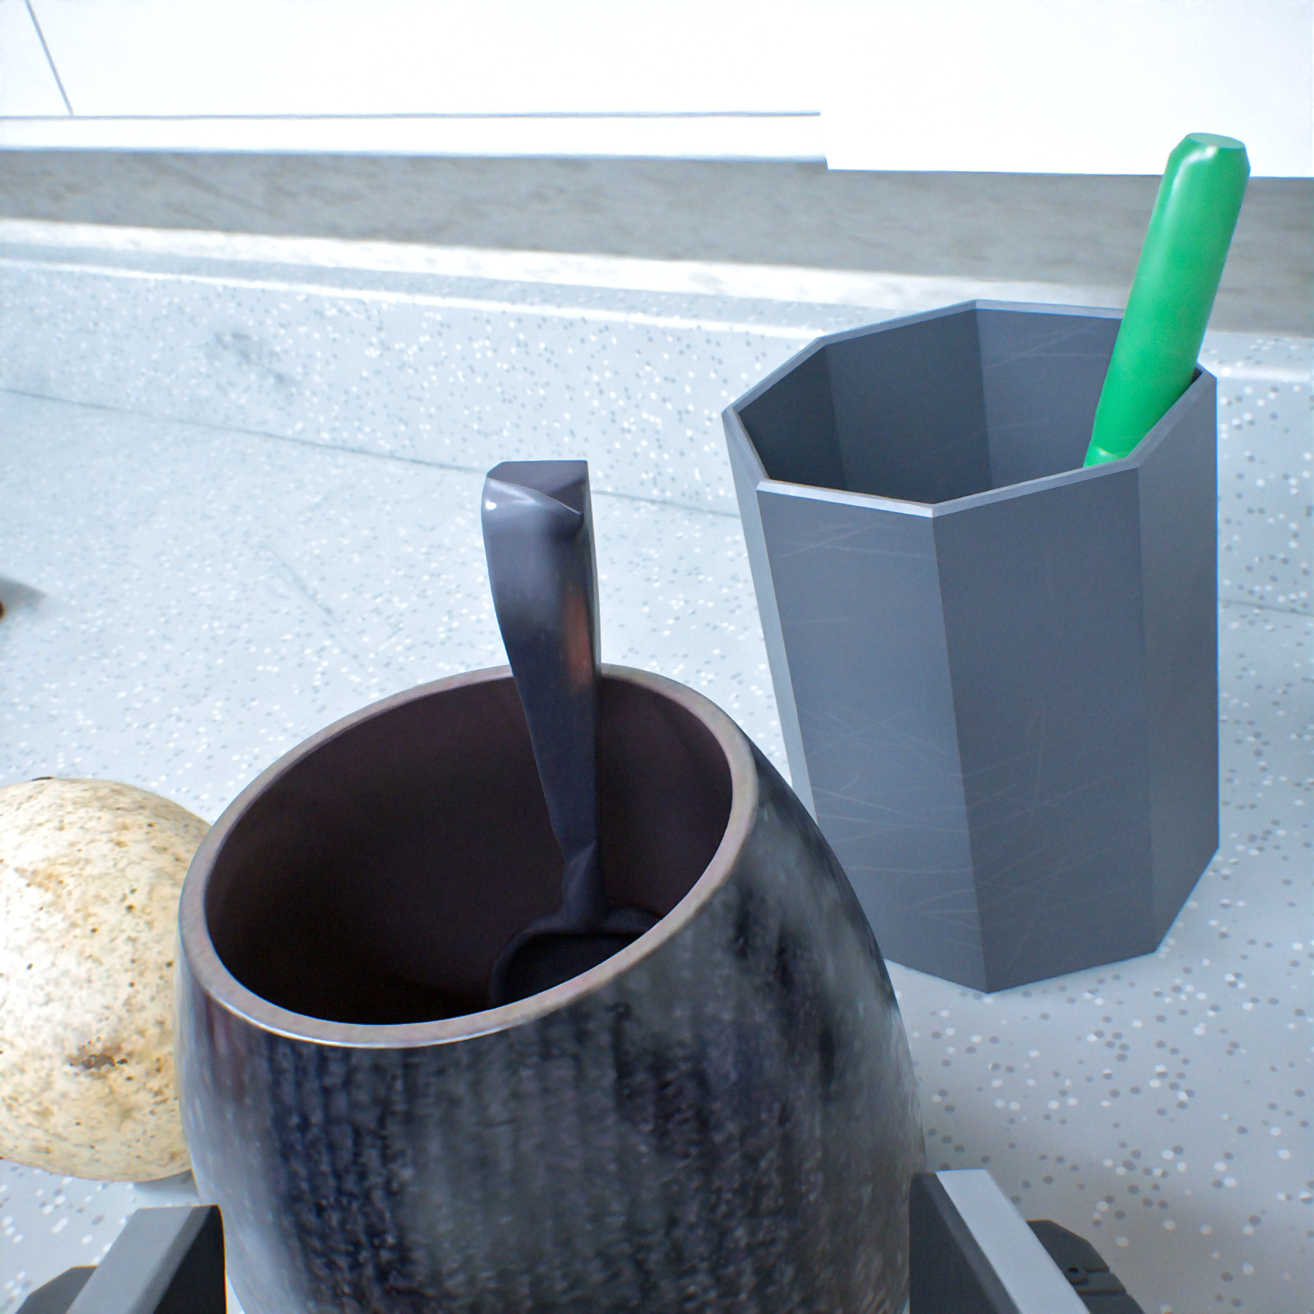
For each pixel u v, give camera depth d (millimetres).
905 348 290
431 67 389
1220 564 364
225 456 558
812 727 268
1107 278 364
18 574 508
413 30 386
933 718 249
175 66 445
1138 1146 250
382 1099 157
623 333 434
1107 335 275
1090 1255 137
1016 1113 259
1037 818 260
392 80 399
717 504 450
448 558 461
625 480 467
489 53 376
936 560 231
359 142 419
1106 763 256
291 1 405
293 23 408
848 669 255
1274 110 269
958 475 305
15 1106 251
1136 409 246
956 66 299
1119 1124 254
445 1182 158
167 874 266
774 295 424
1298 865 294
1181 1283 229
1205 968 277
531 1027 156
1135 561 236
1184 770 273
